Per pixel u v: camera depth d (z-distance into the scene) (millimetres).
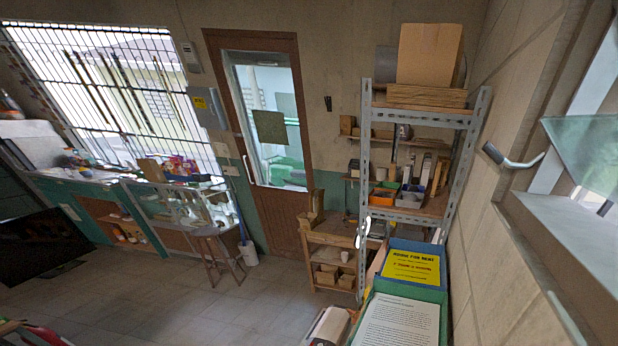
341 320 1160
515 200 385
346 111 1939
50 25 2058
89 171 2456
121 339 1990
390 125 1936
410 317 613
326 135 2092
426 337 561
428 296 658
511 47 566
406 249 918
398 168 1258
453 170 1404
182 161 2387
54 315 2144
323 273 2490
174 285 2608
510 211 397
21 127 2433
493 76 732
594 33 289
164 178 2361
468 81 1660
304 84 1880
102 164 2761
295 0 1583
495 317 322
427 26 635
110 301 2339
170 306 2343
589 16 282
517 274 283
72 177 2449
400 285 656
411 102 702
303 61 1786
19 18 2013
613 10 275
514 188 422
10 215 2754
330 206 2550
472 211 623
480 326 373
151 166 2230
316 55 1747
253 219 2901
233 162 2458
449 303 668
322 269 2652
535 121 371
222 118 2152
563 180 397
